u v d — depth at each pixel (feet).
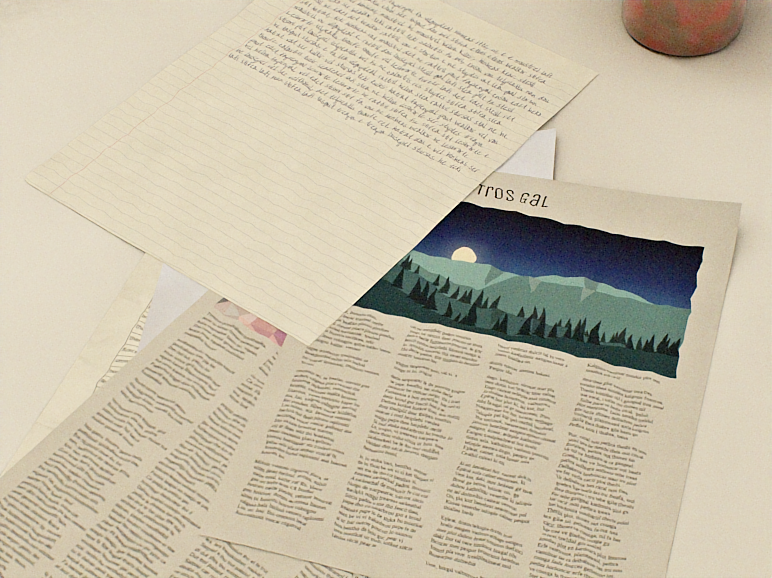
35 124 3.181
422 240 2.942
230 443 2.632
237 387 2.710
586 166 3.080
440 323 2.803
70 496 2.570
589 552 2.490
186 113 3.192
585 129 3.151
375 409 2.673
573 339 2.778
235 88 3.236
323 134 3.133
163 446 2.631
